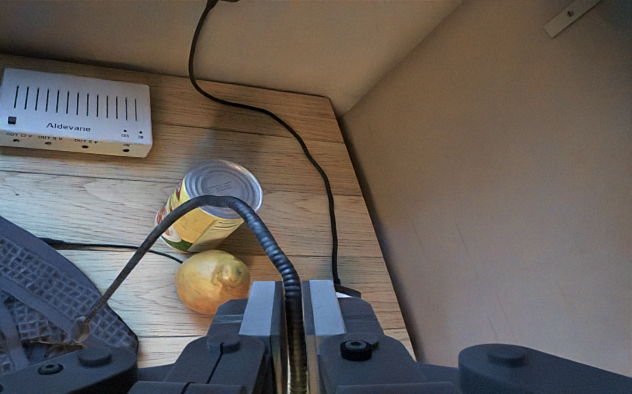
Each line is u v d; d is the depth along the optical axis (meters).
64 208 0.535
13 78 0.574
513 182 0.534
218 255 0.484
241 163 0.648
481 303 0.550
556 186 0.487
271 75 0.734
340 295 0.537
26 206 0.523
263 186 0.636
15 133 0.534
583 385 0.058
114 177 0.577
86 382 0.069
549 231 0.488
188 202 0.161
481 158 0.577
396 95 0.727
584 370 0.062
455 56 0.631
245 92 0.733
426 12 0.642
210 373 0.070
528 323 0.493
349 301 0.111
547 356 0.067
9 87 0.565
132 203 0.564
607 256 0.431
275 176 0.652
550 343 0.468
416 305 0.640
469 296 0.566
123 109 0.596
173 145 0.632
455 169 0.611
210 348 0.078
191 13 0.614
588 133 0.462
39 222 0.516
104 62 0.680
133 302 0.496
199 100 0.694
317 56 0.705
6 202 0.518
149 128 0.591
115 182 0.574
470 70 0.606
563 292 0.465
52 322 0.442
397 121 0.719
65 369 0.074
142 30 0.633
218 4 0.605
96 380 0.070
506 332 0.515
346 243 0.621
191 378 0.069
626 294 0.411
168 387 0.058
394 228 0.698
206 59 0.692
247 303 0.103
